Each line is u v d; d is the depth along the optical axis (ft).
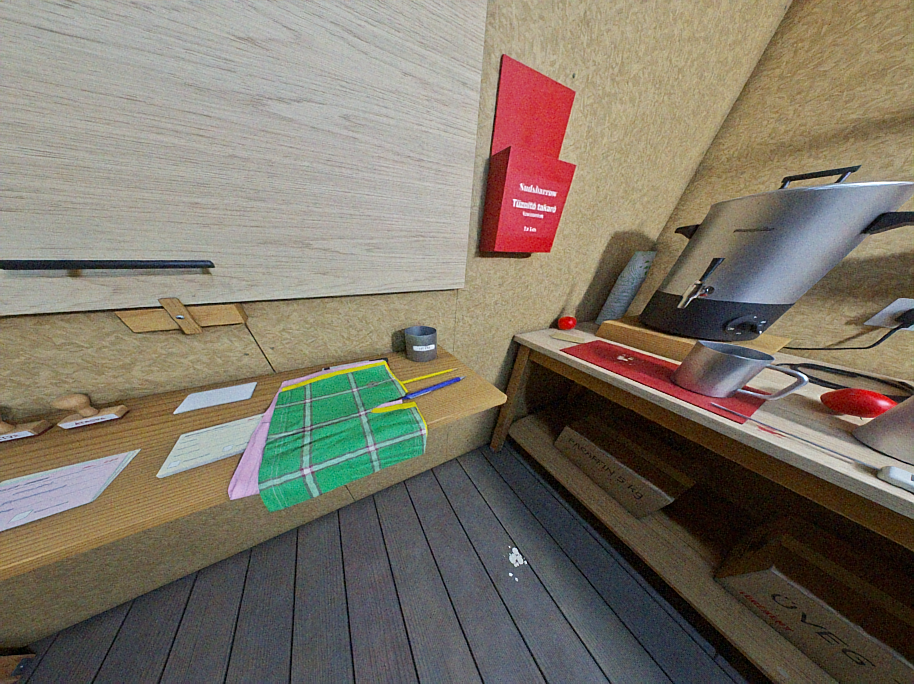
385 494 3.030
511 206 1.338
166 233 0.850
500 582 2.239
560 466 2.850
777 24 1.645
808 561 1.598
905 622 1.336
